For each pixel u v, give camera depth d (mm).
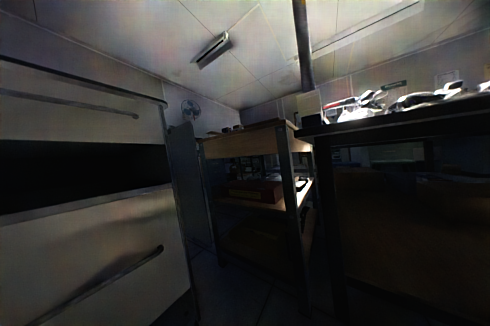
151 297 274
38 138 186
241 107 3841
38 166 395
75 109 215
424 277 321
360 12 1428
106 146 303
